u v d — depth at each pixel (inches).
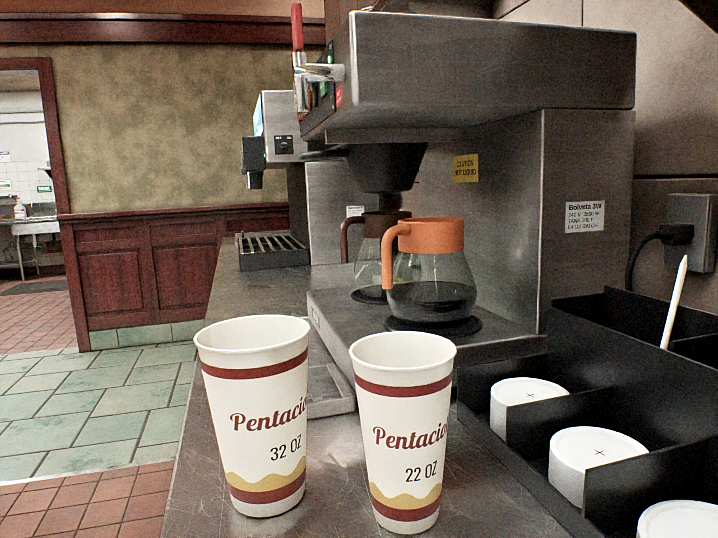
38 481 77.53
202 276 149.57
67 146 133.20
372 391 14.95
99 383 118.72
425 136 32.99
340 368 29.35
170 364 130.47
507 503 17.47
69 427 96.19
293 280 61.27
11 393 113.81
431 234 27.40
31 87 268.09
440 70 23.21
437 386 14.82
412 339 17.70
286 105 67.25
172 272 146.94
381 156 33.94
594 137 26.20
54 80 129.41
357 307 35.40
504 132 28.81
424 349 17.53
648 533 13.90
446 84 23.41
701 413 16.05
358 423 24.04
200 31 135.81
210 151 143.85
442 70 23.23
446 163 37.07
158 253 144.88
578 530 15.12
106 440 90.70
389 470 15.47
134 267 143.70
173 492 18.92
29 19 123.16
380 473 15.74
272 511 17.22
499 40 23.75
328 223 71.80
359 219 36.57
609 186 27.02
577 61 25.12
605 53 25.50
